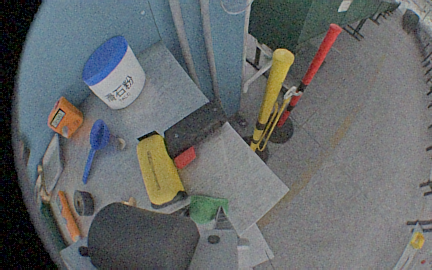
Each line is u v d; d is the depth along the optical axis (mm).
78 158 158
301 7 555
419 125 1526
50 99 99
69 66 126
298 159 1105
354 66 1704
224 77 667
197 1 297
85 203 113
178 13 253
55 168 114
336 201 994
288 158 1099
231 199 195
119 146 181
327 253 806
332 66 1609
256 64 1371
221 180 204
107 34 177
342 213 955
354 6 837
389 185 1084
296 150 1132
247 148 229
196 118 204
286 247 821
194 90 259
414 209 972
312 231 885
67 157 146
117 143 182
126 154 192
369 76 1684
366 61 1835
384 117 1424
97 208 136
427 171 1208
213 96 717
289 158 1100
